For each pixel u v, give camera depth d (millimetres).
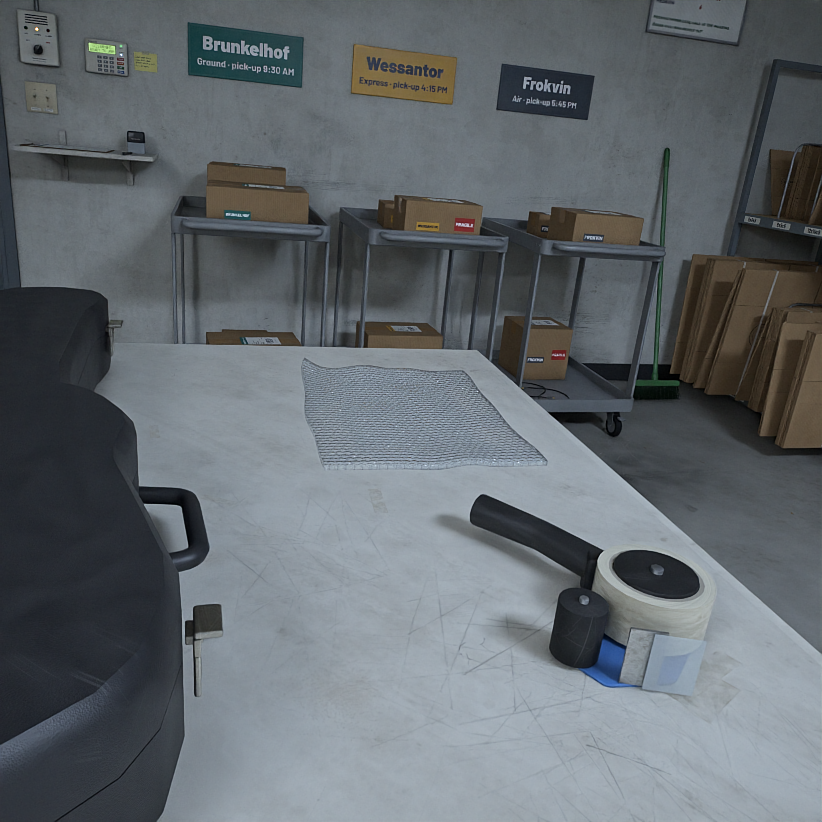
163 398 1104
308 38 3164
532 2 3336
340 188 3424
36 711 353
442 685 576
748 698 595
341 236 3347
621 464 3031
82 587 448
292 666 581
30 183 3103
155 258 3335
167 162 3204
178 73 3091
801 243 4157
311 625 631
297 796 468
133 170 3182
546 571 747
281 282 3514
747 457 3238
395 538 781
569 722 551
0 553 473
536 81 3461
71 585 449
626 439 3309
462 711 552
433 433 1072
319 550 745
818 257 4099
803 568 2363
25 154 3060
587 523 853
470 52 3348
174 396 1116
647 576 647
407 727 532
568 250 2833
